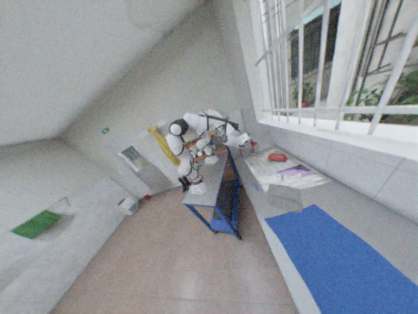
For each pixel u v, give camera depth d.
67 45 0.806
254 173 0.808
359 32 0.308
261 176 0.748
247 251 0.979
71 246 1.705
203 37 1.211
